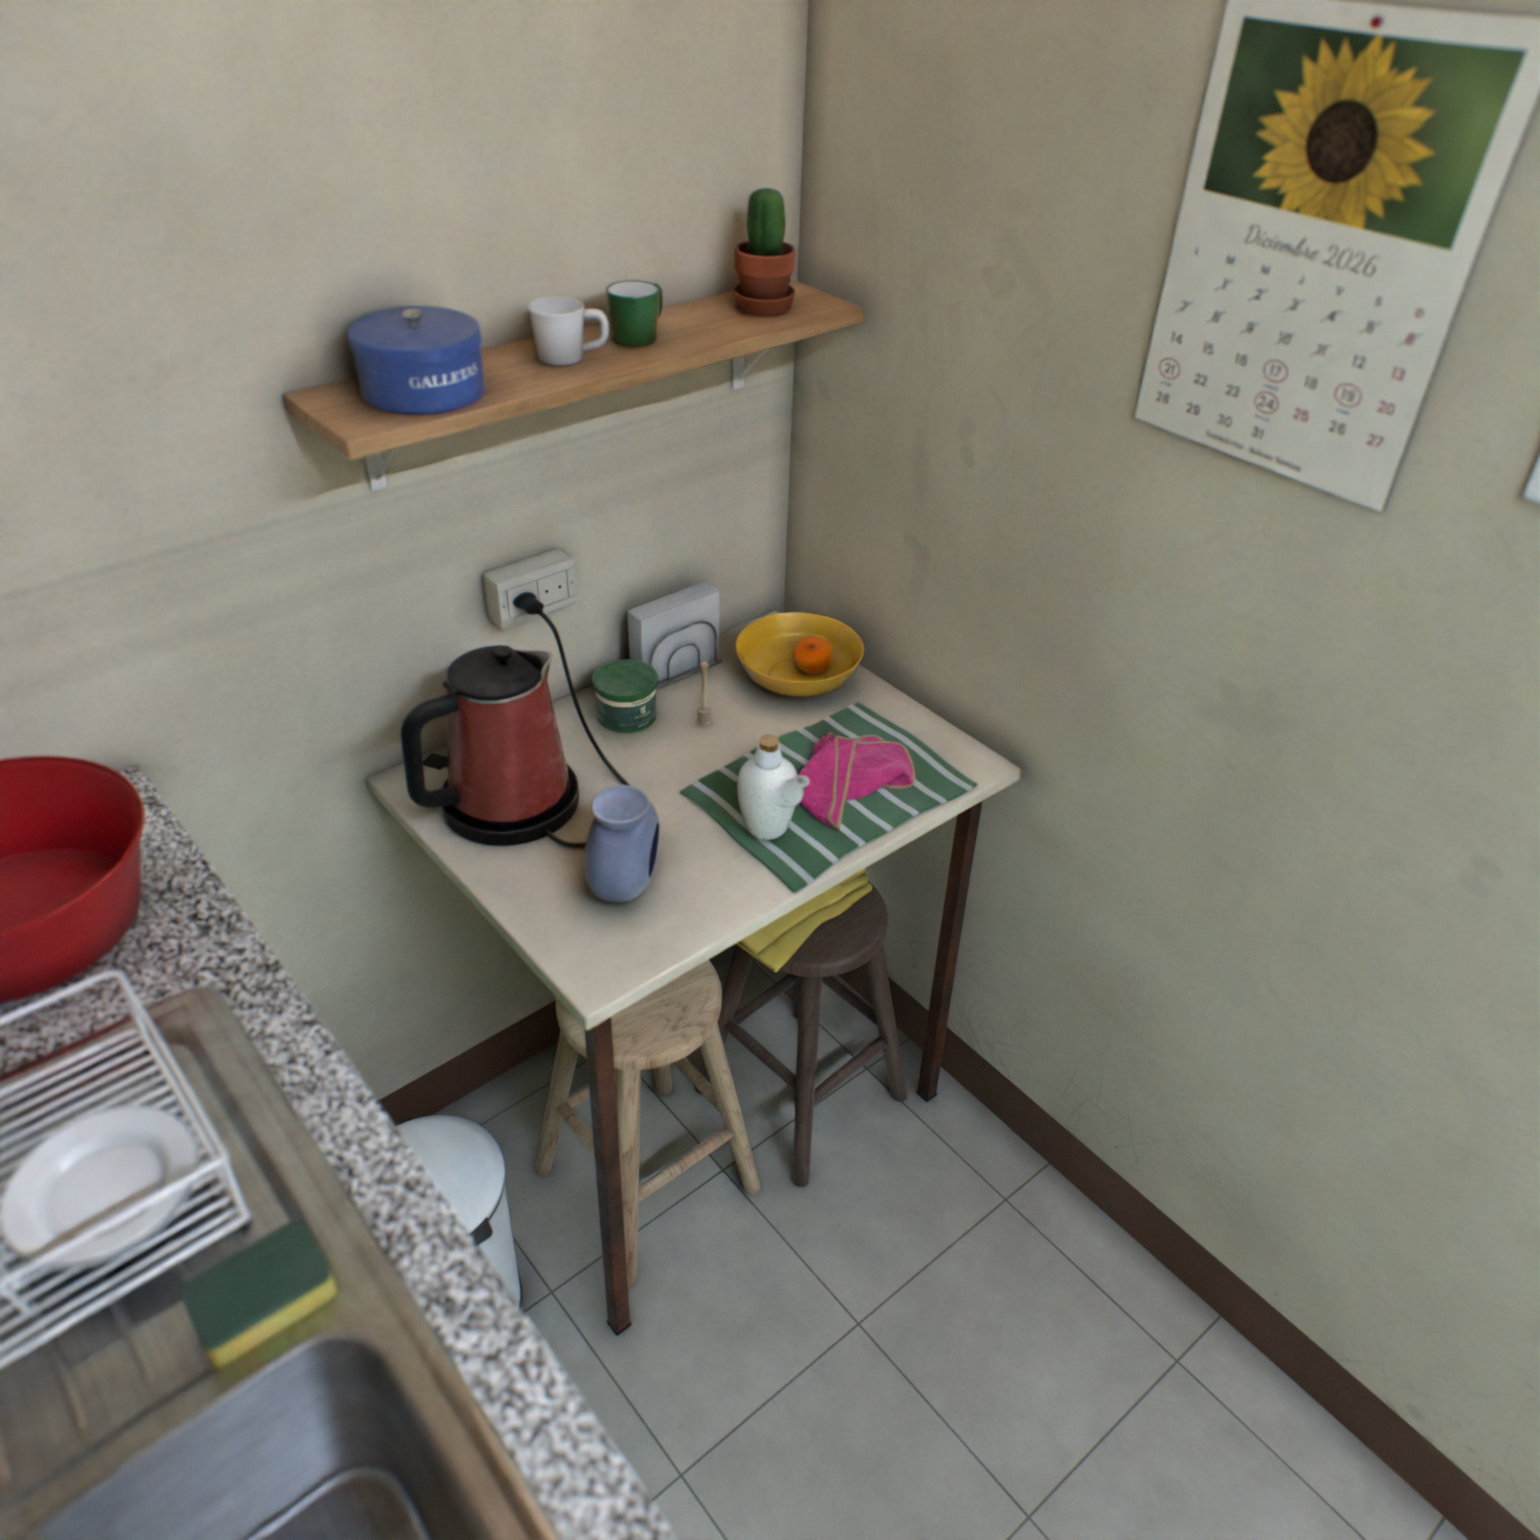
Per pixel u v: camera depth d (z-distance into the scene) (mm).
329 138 1349
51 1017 1236
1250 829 1580
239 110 1284
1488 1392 1635
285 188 1344
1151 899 1755
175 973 1282
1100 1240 2069
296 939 1835
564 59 1471
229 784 1641
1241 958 1671
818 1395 1862
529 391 1471
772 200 1626
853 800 1753
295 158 1337
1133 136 1364
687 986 1876
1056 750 1788
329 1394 1028
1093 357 1501
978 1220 2088
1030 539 1679
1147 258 1402
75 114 1202
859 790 1752
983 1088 2247
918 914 2202
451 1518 960
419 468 1596
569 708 1912
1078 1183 2134
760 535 2050
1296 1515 1766
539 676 1596
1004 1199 2120
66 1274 1011
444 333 1402
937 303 1656
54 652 1420
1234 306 1340
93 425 1334
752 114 1667
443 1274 1037
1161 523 1512
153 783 1572
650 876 1590
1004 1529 1734
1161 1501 1770
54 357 1282
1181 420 1436
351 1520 1054
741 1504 1747
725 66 1608
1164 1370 1909
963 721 1918
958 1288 1996
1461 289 1170
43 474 1327
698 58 1579
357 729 1725
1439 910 1424
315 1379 1011
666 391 1788
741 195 1715
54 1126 1145
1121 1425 1845
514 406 1452
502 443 1656
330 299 1427
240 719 1606
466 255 1505
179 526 1441
